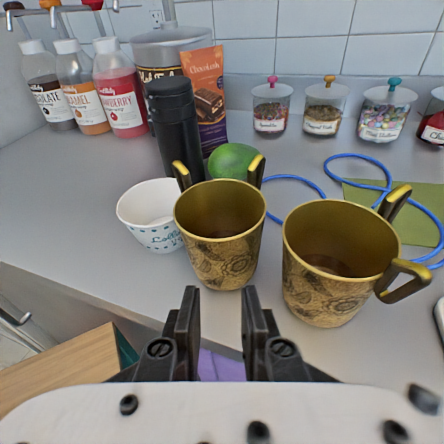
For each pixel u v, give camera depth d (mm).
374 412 54
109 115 620
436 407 54
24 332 839
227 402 56
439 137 488
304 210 257
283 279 261
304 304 239
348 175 465
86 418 53
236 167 433
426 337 259
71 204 473
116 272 351
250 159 443
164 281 334
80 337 422
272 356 89
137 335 470
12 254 393
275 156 533
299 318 284
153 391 59
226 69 700
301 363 86
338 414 54
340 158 507
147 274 344
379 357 249
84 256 377
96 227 421
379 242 236
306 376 80
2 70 666
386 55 561
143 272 347
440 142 491
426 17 503
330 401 56
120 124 625
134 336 483
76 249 389
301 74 644
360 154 502
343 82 592
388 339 260
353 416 53
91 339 418
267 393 58
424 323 269
